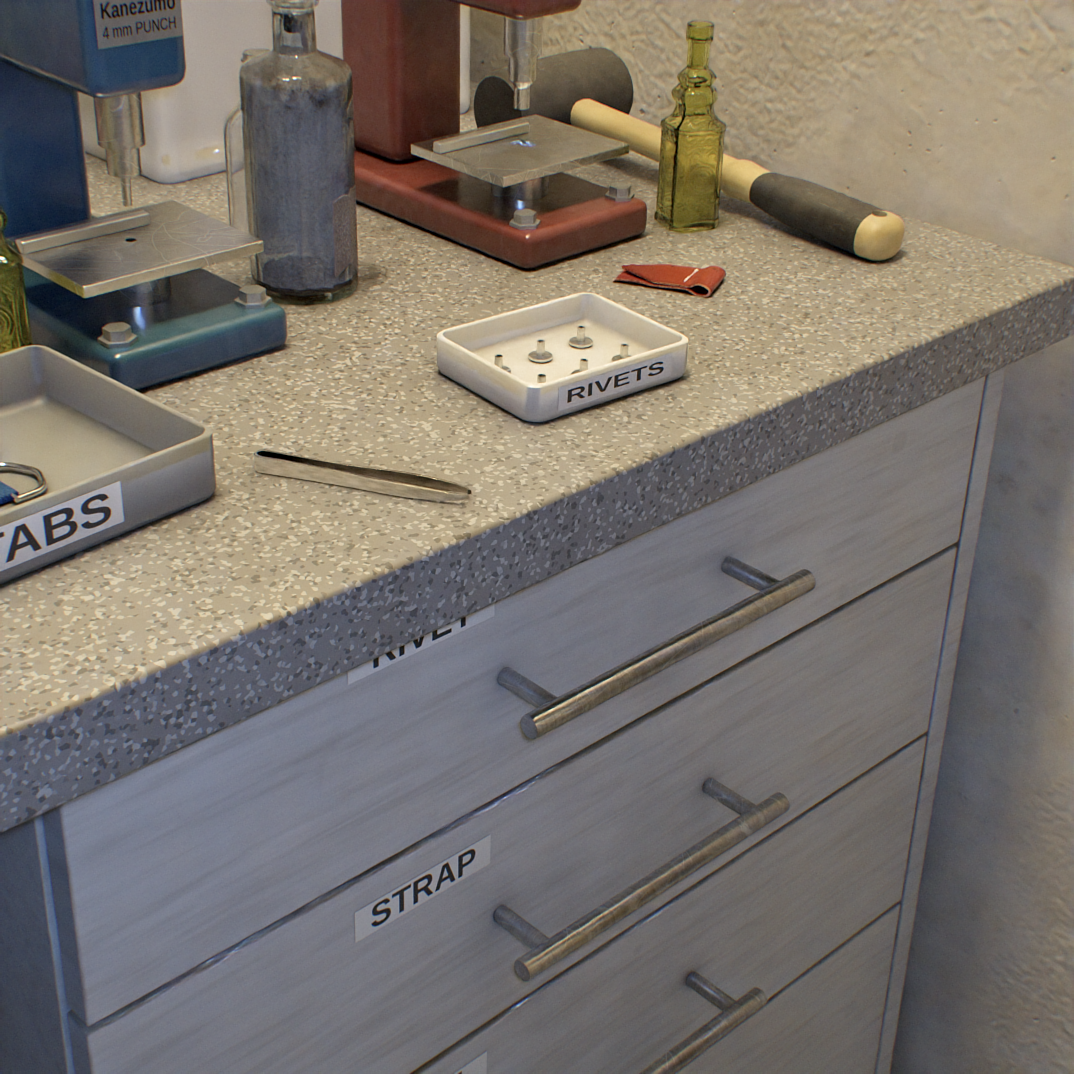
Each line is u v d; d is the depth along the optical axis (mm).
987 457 1077
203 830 718
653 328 855
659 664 829
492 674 814
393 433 784
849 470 969
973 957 1254
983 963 1248
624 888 966
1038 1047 1236
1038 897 1191
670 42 1190
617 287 950
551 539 743
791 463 852
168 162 1077
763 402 823
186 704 631
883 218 986
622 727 913
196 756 700
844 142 1109
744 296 943
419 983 864
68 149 898
